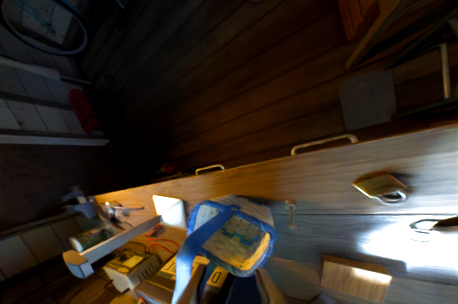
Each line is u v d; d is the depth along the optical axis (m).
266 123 0.984
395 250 0.229
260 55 0.877
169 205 0.439
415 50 0.576
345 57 0.716
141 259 0.607
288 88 0.864
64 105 1.591
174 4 1.016
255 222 0.204
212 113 1.148
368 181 0.206
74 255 0.268
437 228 0.191
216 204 0.239
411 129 0.690
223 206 0.234
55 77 1.540
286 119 0.920
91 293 0.821
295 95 0.859
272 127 0.974
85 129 1.589
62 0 1.138
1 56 1.289
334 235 0.265
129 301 0.702
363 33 0.650
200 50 1.035
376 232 0.233
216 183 0.355
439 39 0.500
